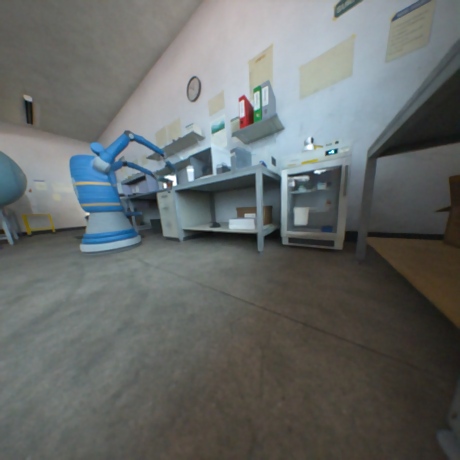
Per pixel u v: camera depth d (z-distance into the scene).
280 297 0.624
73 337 0.483
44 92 2.953
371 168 0.783
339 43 1.190
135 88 2.994
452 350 0.369
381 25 1.051
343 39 1.173
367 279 0.722
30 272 1.120
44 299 0.726
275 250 1.281
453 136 0.621
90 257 1.431
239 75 1.714
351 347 0.393
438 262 0.481
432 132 0.578
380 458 0.222
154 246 1.730
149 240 2.135
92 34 2.064
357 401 0.286
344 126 1.269
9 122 3.766
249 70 1.638
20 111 2.911
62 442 0.258
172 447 0.245
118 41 2.167
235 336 0.449
